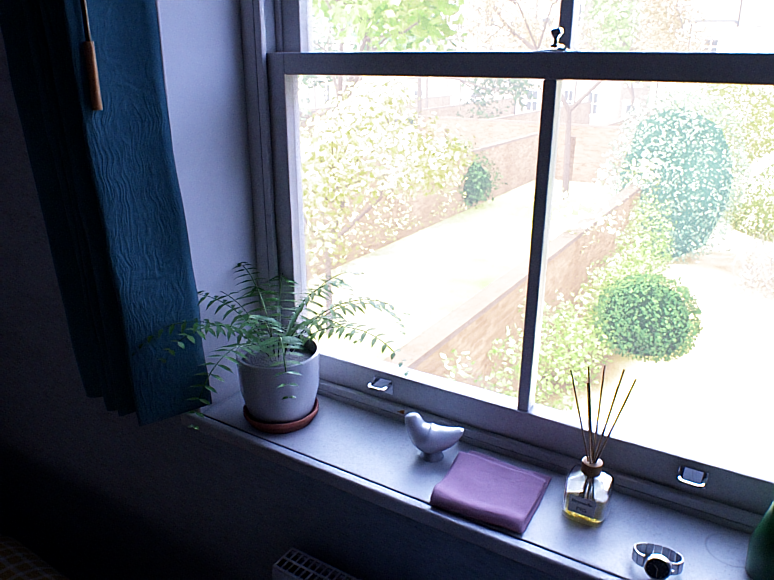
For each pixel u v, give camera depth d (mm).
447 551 1041
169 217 1108
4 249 1533
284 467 1200
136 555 1622
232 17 1178
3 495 1988
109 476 1576
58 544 1868
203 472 1349
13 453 1851
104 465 1573
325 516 1178
